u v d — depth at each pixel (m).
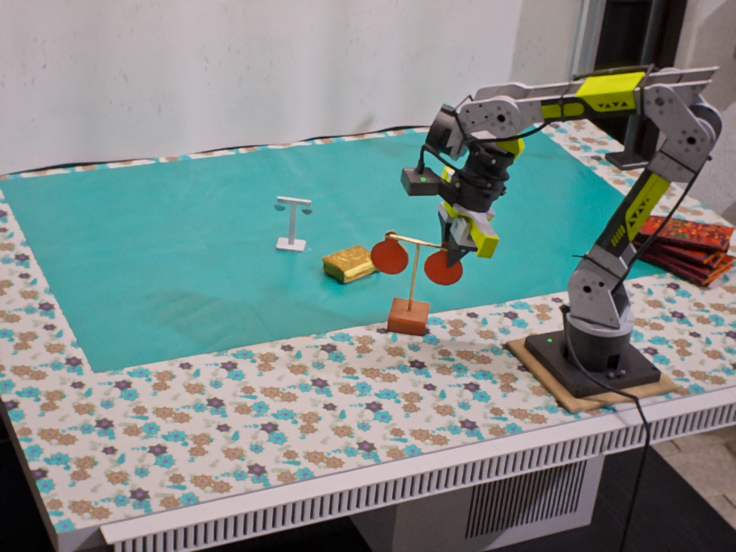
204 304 2.042
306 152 2.521
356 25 2.495
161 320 1.995
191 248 2.181
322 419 1.821
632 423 1.876
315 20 2.465
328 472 1.725
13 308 1.991
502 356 1.989
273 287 2.101
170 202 2.312
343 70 2.535
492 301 2.119
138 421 1.784
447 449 1.792
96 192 2.321
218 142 2.505
